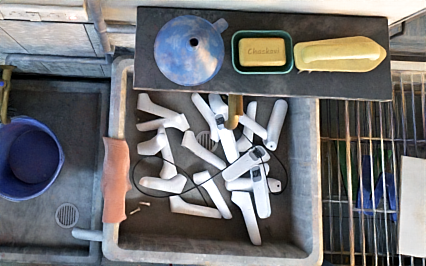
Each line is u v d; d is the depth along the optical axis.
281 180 1.609
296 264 1.405
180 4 1.070
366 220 2.221
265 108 1.656
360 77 1.058
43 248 2.133
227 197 1.598
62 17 1.042
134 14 1.170
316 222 1.428
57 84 2.228
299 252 1.432
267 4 1.038
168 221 1.583
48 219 2.174
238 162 1.581
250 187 1.581
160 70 1.060
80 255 2.087
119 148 1.467
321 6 1.034
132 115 1.651
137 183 1.607
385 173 1.755
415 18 1.157
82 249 2.146
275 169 1.616
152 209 1.591
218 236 1.574
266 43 1.043
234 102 1.196
